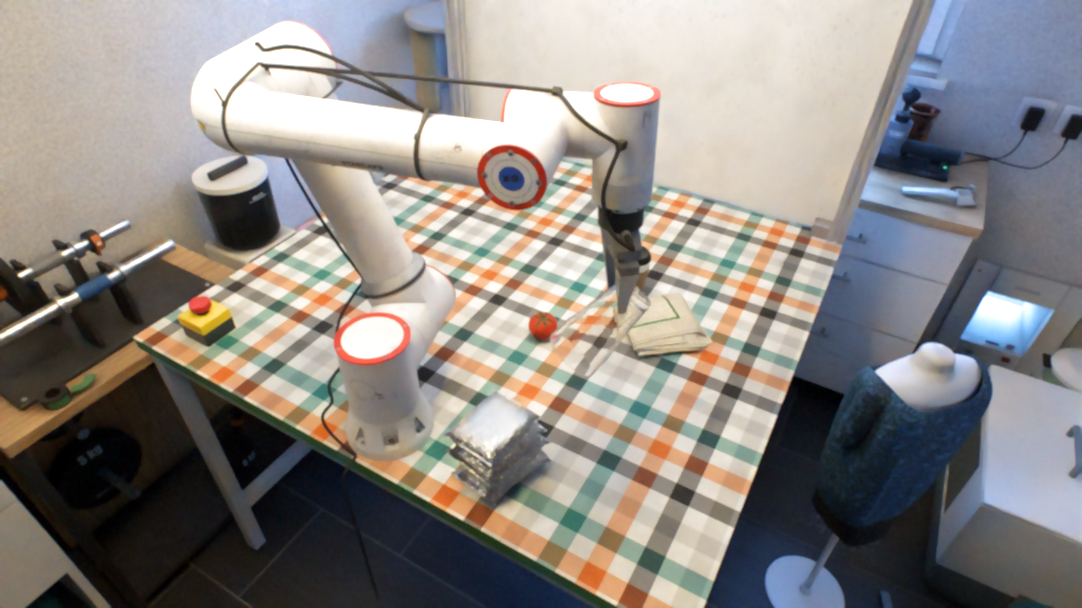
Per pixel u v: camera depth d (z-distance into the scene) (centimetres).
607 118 75.6
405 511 191.4
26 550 125.0
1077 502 149.5
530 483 104.9
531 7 169.9
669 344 127.8
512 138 69.6
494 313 137.0
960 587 167.7
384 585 174.3
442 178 74.6
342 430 112.6
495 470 98.0
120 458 173.0
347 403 117.4
